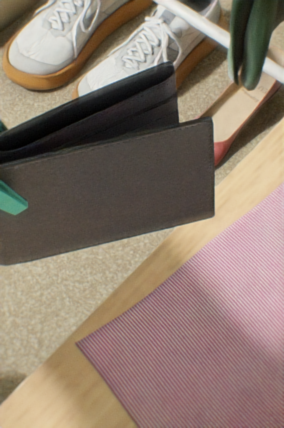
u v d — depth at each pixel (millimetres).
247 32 1179
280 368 698
